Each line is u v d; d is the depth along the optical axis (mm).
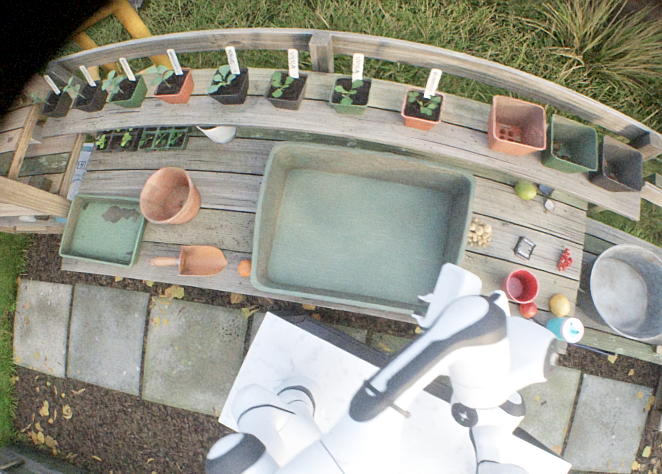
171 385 2072
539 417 2264
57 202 1079
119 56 731
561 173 949
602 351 2248
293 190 1210
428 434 1305
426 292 1287
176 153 1155
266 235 1165
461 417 945
